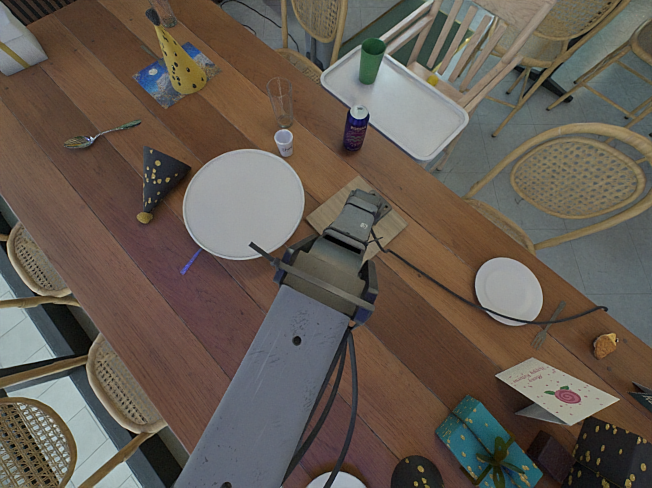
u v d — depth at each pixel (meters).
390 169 0.674
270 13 1.914
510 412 0.512
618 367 0.542
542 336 0.554
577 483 0.459
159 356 0.528
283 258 0.177
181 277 0.578
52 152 0.667
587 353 0.549
